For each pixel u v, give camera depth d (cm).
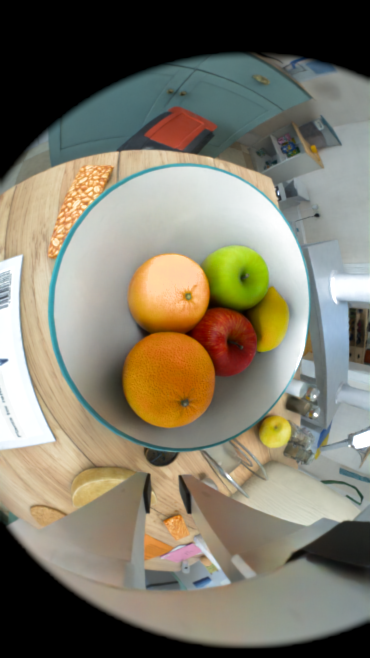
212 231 16.4
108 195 5.2
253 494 31.6
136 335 14.6
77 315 7.5
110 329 11.5
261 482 34.0
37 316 7.7
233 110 25.1
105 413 8.4
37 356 8.2
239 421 18.3
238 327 16.3
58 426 9.9
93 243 6.9
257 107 23.2
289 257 19.9
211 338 14.3
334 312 55.4
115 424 8.7
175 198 10.5
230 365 15.6
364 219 87.3
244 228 17.4
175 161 12.2
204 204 13.0
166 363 9.5
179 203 11.4
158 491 19.8
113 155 6.4
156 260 10.7
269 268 21.7
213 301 16.7
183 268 11.3
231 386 21.6
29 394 7.1
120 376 12.1
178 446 12.4
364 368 148.7
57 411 10.0
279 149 73.6
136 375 9.0
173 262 11.0
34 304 7.2
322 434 170.7
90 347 9.0
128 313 13.5
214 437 15.5
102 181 7.2
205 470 26.2
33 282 6.5
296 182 87.5
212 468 28.0
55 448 9.1
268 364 23.4
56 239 6.5
